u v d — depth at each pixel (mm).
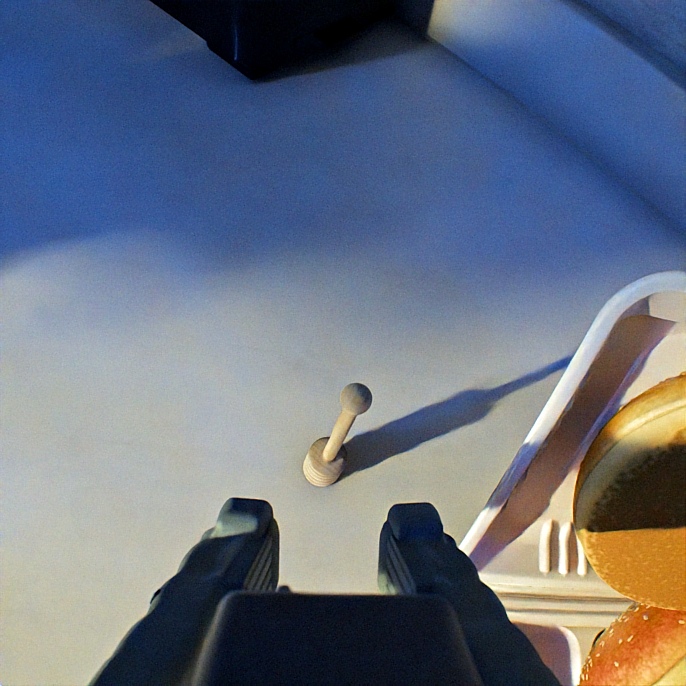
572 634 273
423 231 401
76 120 391
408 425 331
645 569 198
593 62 424
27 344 308
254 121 421
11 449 280
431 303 373
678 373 207
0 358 301
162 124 403
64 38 431
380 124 445
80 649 244
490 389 352
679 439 167
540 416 191
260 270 360
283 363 334
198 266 353
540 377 363
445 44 508
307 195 396
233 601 71
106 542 270
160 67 432
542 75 462
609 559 199
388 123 447
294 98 441
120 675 100
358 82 465
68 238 345
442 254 394
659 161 437
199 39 456
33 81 402
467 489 319
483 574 256
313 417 322
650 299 166
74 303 326
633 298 159
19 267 329
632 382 210
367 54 486
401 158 431
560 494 253
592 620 267
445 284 383
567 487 250
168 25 459
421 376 347
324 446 288
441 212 413
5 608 245
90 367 310
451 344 362
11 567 254
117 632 251
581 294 403
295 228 381
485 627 124
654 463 173
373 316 360
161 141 395
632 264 428
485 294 385
